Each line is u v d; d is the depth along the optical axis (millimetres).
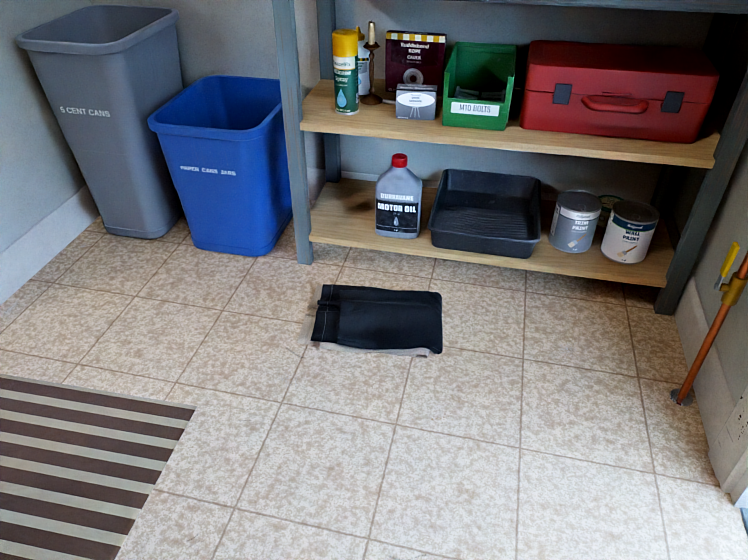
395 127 1349
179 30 1686
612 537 1005
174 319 1461
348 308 1424
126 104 1458
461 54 1464
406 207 1489
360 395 1261
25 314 1483
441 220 1542
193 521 1038
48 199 1646
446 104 1315
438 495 1072
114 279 1593
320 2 1486
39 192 1609
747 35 1278
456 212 1589
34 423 1207
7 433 1188
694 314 1320
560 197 1481
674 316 1447
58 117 1517
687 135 1248
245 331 1424
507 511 1045
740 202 1194
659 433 1174
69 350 1380
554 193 1712
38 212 1616
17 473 1114
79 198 1752
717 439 1102
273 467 1123
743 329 1103
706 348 1145
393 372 1312
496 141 1287
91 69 1396
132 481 1098
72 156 1716
